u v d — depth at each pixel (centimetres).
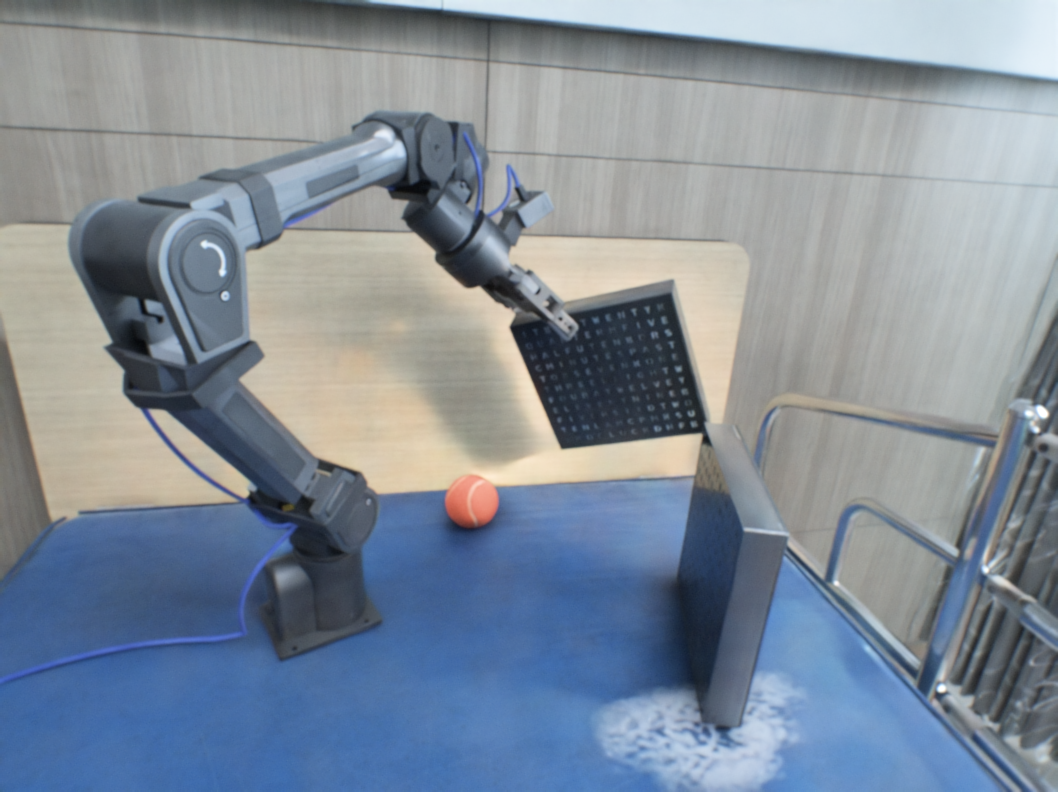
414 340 87.4
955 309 120.6
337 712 53.4
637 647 62.7
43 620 60.9
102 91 79.5
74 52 77.4
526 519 82.0
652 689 58.0
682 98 95.2
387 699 55.1
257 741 50.2
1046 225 118.0
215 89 82.1
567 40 88.9
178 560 70.7
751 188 102.8
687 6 86.9
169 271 35.9
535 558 74.8
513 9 82.5
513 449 96.8
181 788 46.1
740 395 117.1
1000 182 112.4
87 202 83.6
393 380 88.8
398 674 57.8
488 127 90.9
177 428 84.7
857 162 105.1
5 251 73.0
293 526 56.1
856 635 66.1
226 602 64.8
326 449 90.3
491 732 52.7
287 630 59.4
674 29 87.6
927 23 94.9
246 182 41.9
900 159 106.6
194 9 78.4
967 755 53.4
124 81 79.6
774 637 64.8
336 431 89.7
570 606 67.7
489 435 95.1
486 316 88.4
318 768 48.5
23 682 53.9
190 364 39.0
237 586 67.2
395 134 55.0
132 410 82.6
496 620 65.2
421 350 88.1
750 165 101.4
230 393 43.8
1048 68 101.9
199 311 38.1
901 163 106.9
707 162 99.7
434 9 81.6
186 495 88.3
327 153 48.9
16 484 95.0
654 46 91.7
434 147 58.3
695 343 97.0
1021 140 110.2
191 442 85.8
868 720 55.9
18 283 74.5
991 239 116.5
